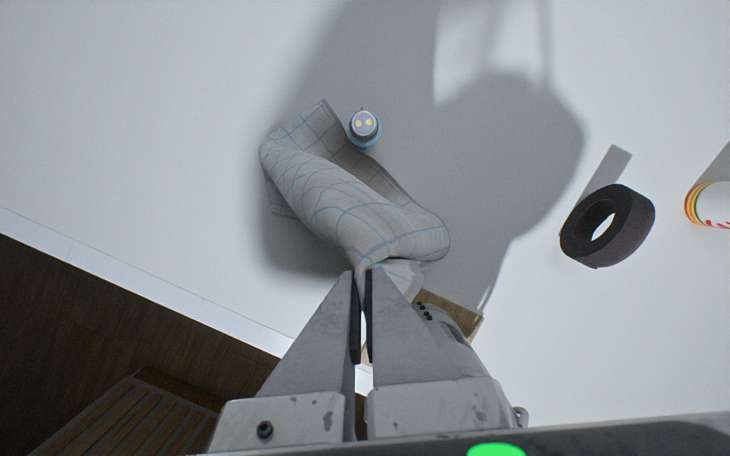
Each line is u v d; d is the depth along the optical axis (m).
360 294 0.095
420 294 0.400
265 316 0.415
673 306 0.408
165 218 0.401
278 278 0.409
